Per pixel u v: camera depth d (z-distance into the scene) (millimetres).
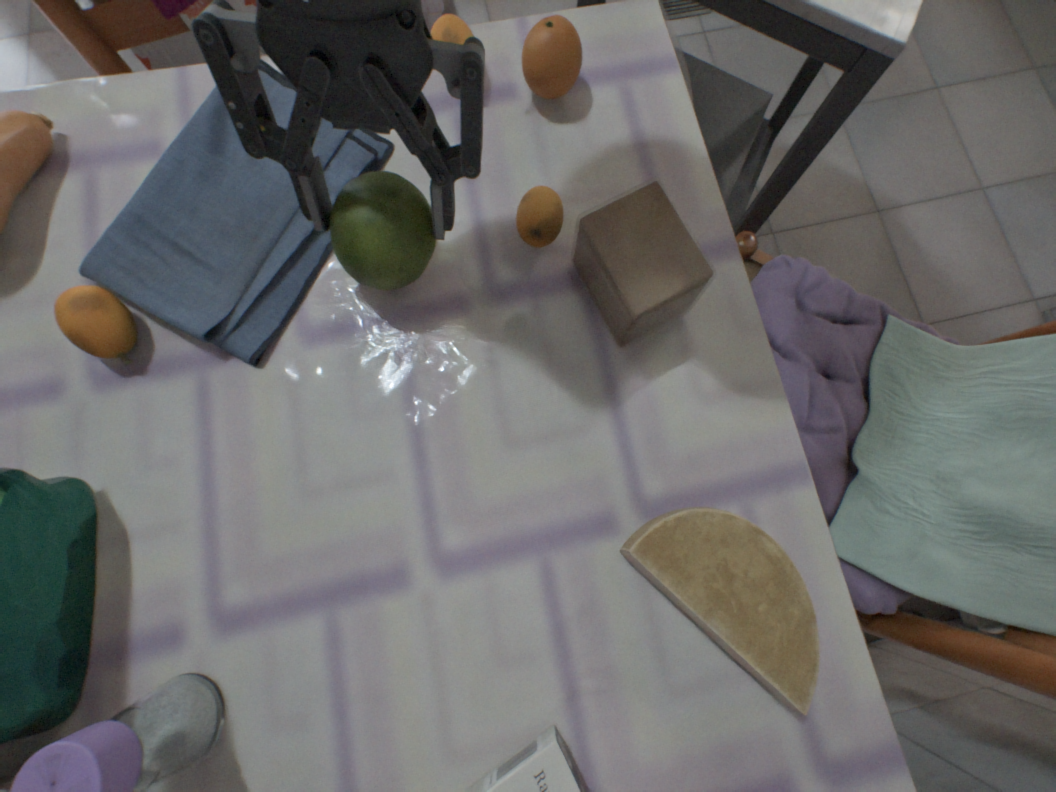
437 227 299
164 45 636
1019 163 1307
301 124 242
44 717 254
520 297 350
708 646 303
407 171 370
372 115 245
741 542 290
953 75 1365
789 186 681
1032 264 1240
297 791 277
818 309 641
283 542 306
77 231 348
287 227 347
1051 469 511
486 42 400
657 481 325
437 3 1184
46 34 1272
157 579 299
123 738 225
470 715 289
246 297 332
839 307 646
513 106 387
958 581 525
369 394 330
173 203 343
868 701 300
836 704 299
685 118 391
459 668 294
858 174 1282
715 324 352
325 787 278
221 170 353
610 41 406
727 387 341
